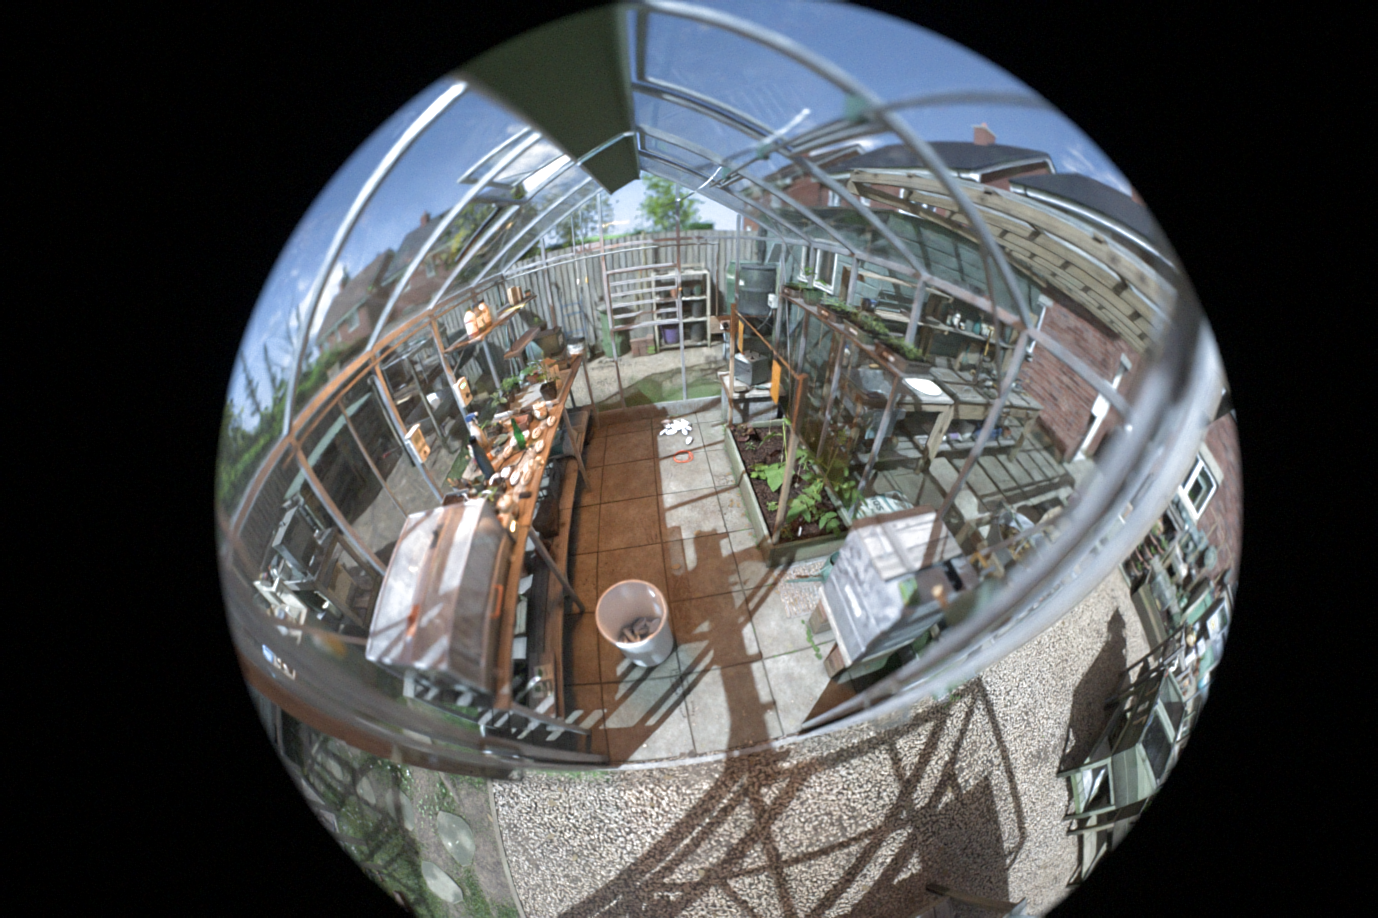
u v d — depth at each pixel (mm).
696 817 1084
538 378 1787
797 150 562
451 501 1271
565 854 813
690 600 1927
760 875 838
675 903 692
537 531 1794
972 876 514
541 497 1965
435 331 1091
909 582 993
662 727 1411
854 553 1231
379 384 751
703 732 1404
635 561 2100
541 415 1780
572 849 851
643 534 2249
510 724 1088
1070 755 836
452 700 713
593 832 953
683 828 1035
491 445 1661
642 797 1146
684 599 1932
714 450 2888
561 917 464
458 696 730
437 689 722
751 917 632
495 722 1075
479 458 1347
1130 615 1411
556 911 488
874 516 1221
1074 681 1235
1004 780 951
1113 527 1323
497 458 1572
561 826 941
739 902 716
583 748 1280
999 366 736
